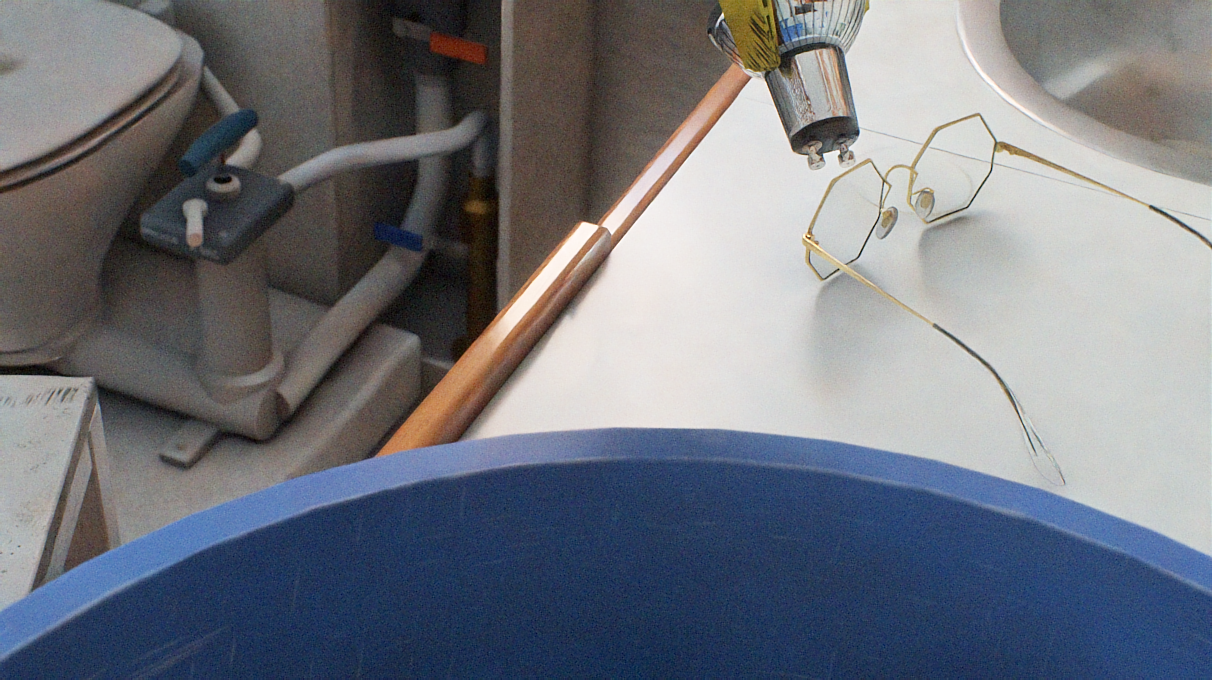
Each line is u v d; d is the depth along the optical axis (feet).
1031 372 2.350
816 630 1.415
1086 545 1.313
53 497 2.883
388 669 1.379
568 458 1.359
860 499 1.362
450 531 1.351
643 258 2.519
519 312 2.323
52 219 5.435
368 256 6.736
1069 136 2.845
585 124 6.528
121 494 5.751
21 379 3.119
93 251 5.934
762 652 1.430
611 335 2.370
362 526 1.320
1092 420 2.275
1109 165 2.786
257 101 6.260
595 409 2.245
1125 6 3.815
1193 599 1.281
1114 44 3.837
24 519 2.839
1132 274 2.546
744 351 2.356
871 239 2.586
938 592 1.375
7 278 5.588
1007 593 1.355
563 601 1.403
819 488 1.366
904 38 3.097
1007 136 2.843
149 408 6.100
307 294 6.673
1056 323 2.441
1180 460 2.220
